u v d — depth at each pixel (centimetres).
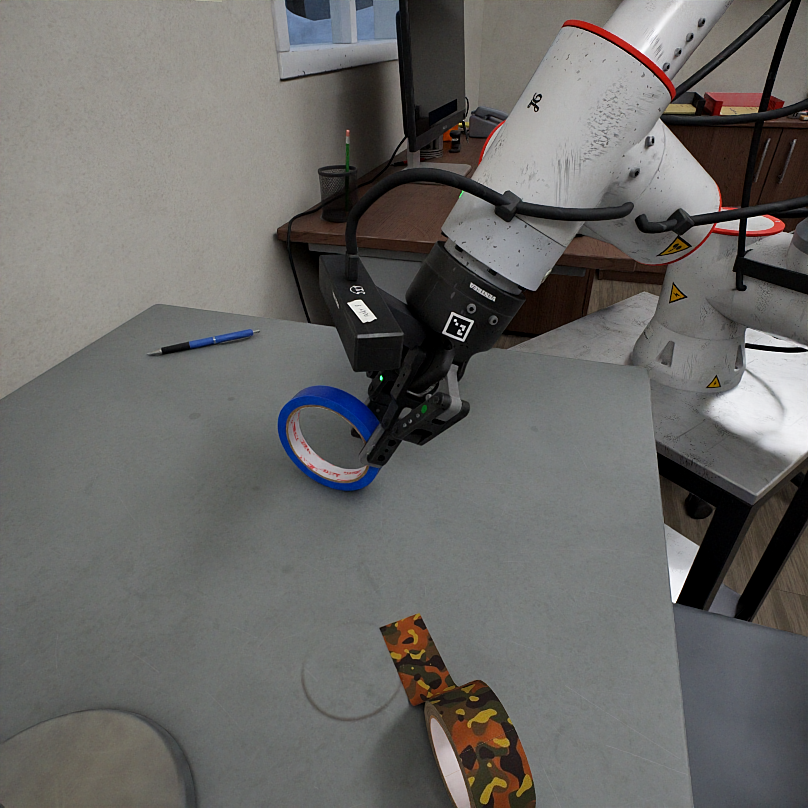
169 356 69.5
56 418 58.7
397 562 42.3
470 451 53.1
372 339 32.1
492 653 36.0
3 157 59.7
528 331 225.7
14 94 59.8
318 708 33.3
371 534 44.6
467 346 37.5
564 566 41.7
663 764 30.5
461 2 147.4
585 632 37.2
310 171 126.4
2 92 58.5
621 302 99.5
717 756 52.5
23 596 40.2
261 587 40.6
